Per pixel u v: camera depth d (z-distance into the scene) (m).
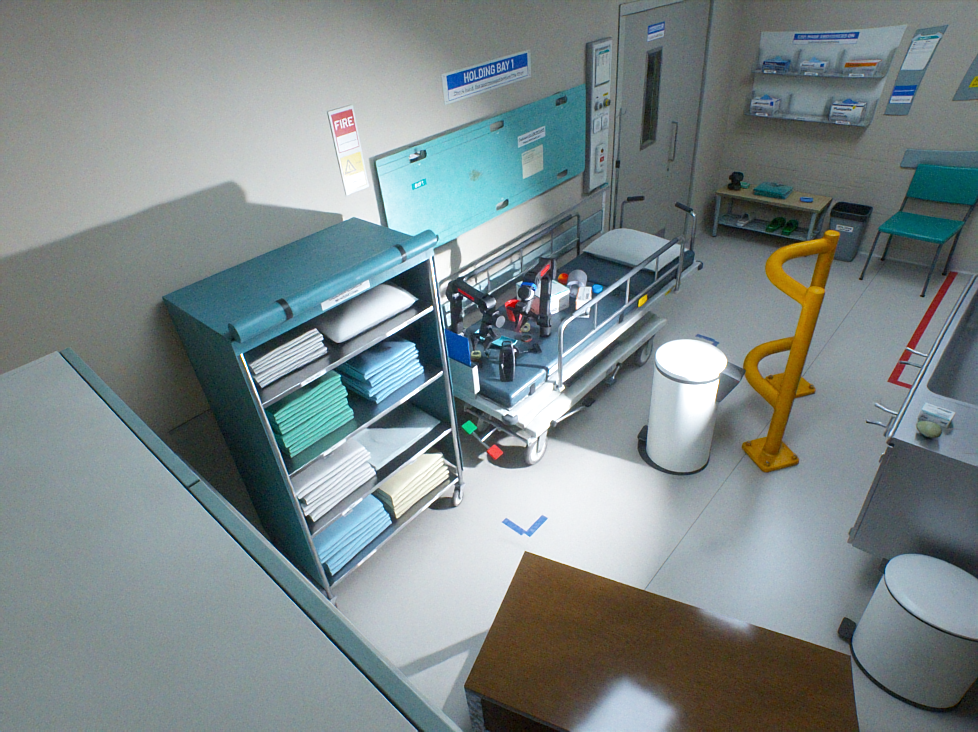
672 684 2.011
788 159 5.353
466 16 2.904
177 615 0.565
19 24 1.744
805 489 3.193
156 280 2.246
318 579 2.676
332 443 2.452
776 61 4.959
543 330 3.269
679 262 3.696
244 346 1.962
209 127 2.201
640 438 3.512
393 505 2.945
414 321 2.815
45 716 0.502
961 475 2.102
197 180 2.234
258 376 2.163
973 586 2.142
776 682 1.982
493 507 3.280
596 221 4.394
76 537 0.657
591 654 2.123
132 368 2.290
